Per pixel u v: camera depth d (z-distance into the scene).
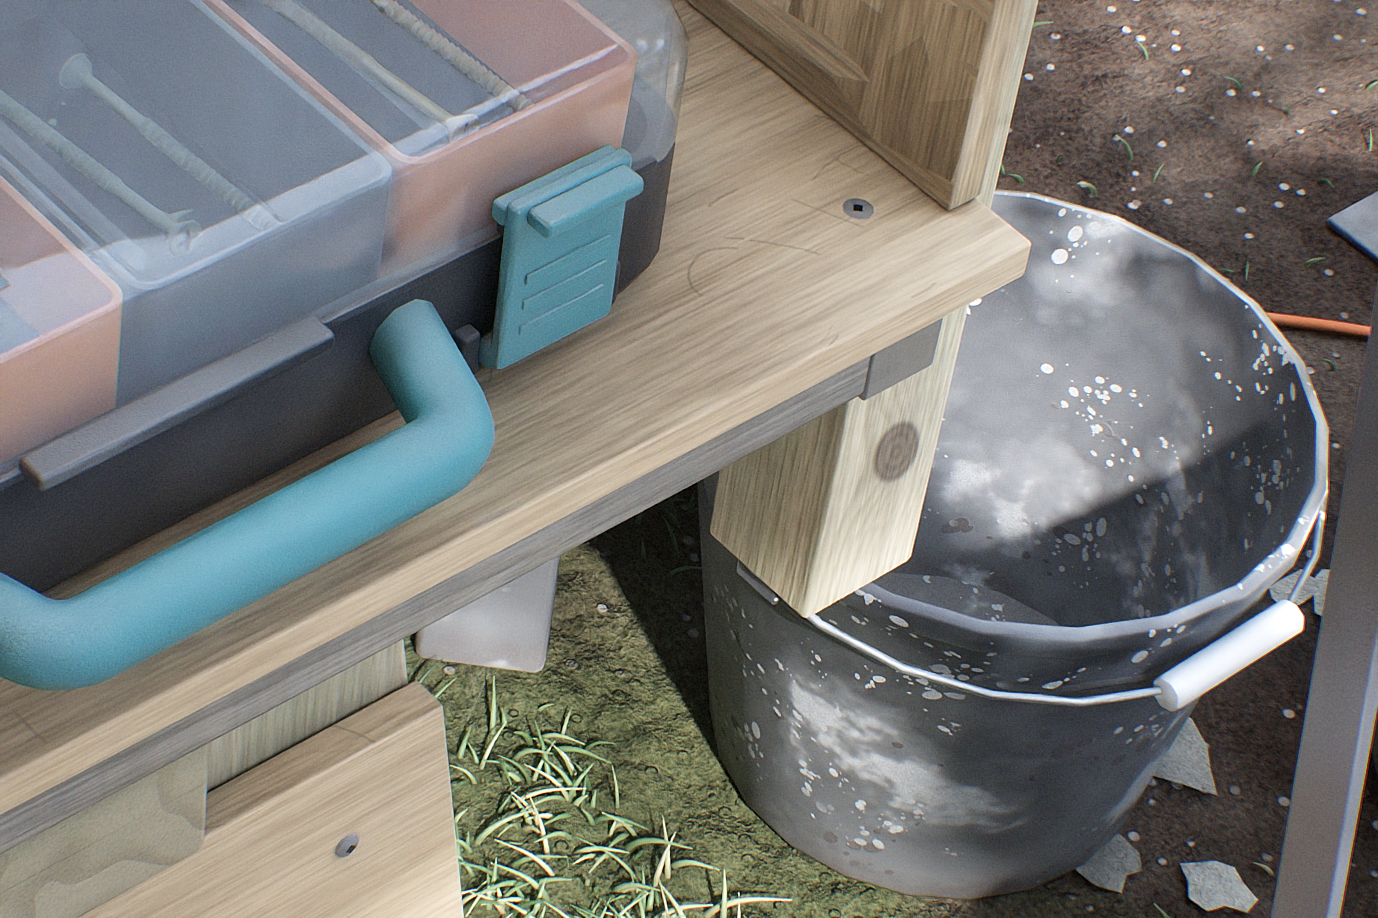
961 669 1.763
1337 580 0.914
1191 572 1.978
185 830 0.912
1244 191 2.377
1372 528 0.899
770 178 0.983
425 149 0.921
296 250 0.851
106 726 0.825
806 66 1.001
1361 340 2.287
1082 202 2.351
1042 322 1.991
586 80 0.892
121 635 0.792
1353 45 2.499
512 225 0.865
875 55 0.977
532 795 1.941
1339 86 2.465
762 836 1.952
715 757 1.986
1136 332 1.970
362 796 0.973
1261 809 2.009
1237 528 1.930
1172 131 2.412
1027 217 1.960
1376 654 0.910
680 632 2.049
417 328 0.864
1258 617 1.803
